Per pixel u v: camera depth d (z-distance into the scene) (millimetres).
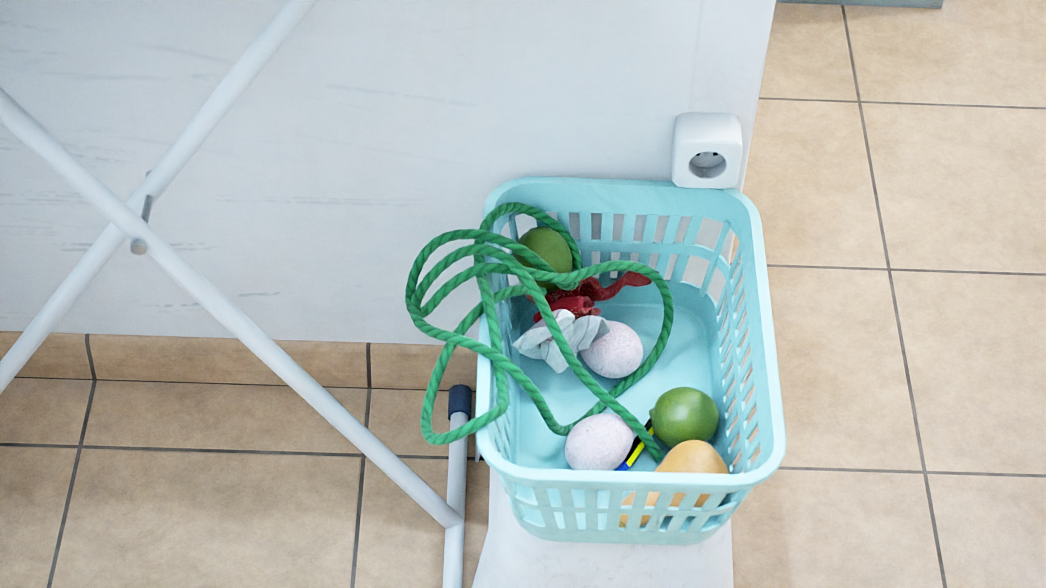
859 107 2593
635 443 1861
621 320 1994
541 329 1810
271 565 2024
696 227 1952
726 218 1932
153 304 2109
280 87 1867
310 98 1877
